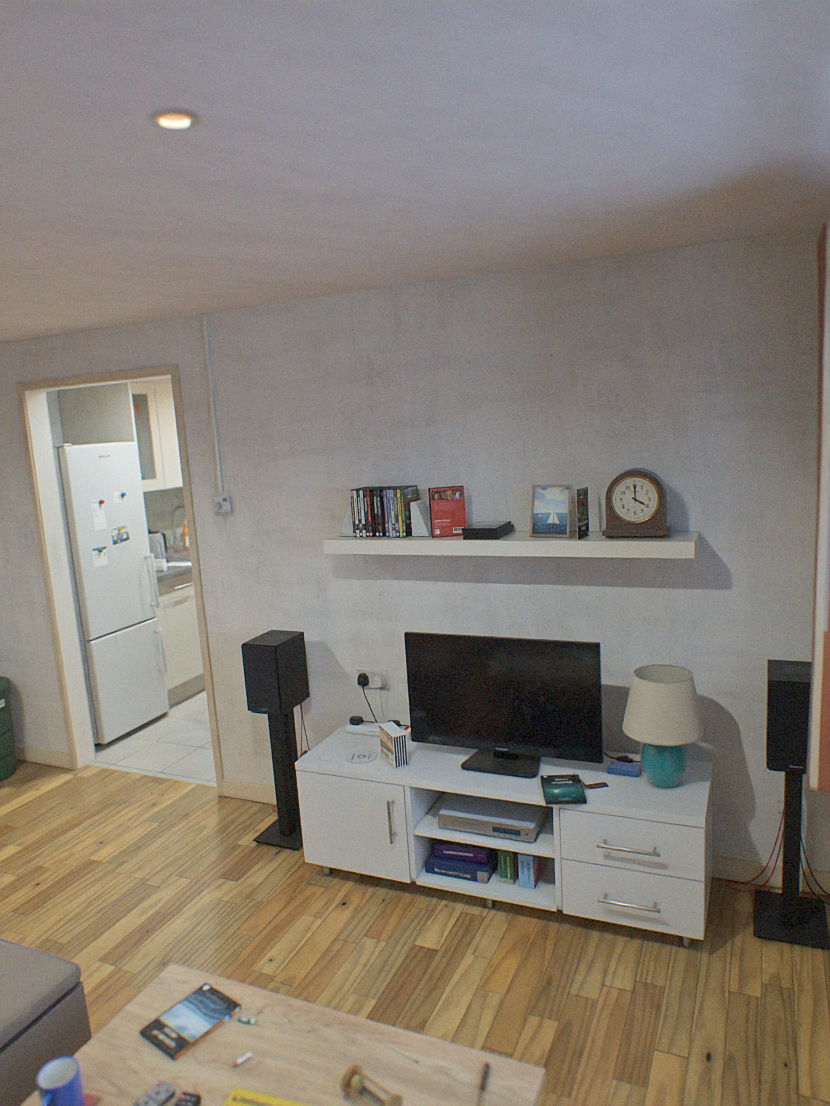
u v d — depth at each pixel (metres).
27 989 1.973
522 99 1.295
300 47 1.067
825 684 1.844
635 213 2.115
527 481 2.953
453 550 2.868
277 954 2.645
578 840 2.580
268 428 3.373
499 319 2.888
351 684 3.431
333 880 3.063
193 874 3.162
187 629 5.192
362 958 2.600
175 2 0.931
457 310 2.946
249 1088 1.604
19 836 3.547
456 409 3.016
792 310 2.500
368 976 2.512
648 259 2.646
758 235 2.486
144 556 4.755
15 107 1.190
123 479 4.591
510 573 3.045
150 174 1.548
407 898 2.917
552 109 1.346
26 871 3.249
